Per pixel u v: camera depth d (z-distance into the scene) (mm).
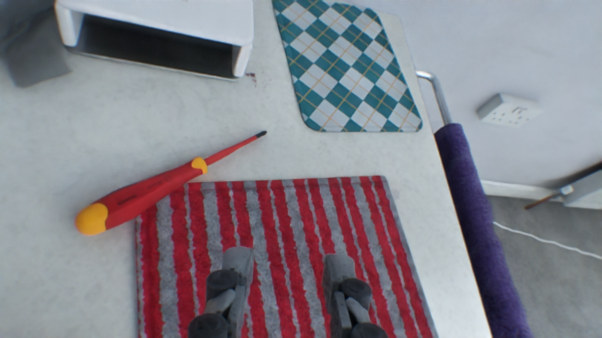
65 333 262
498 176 1479
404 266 380
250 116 403
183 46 407
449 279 397
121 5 335
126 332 274
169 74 392
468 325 379
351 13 550
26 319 258
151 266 296
